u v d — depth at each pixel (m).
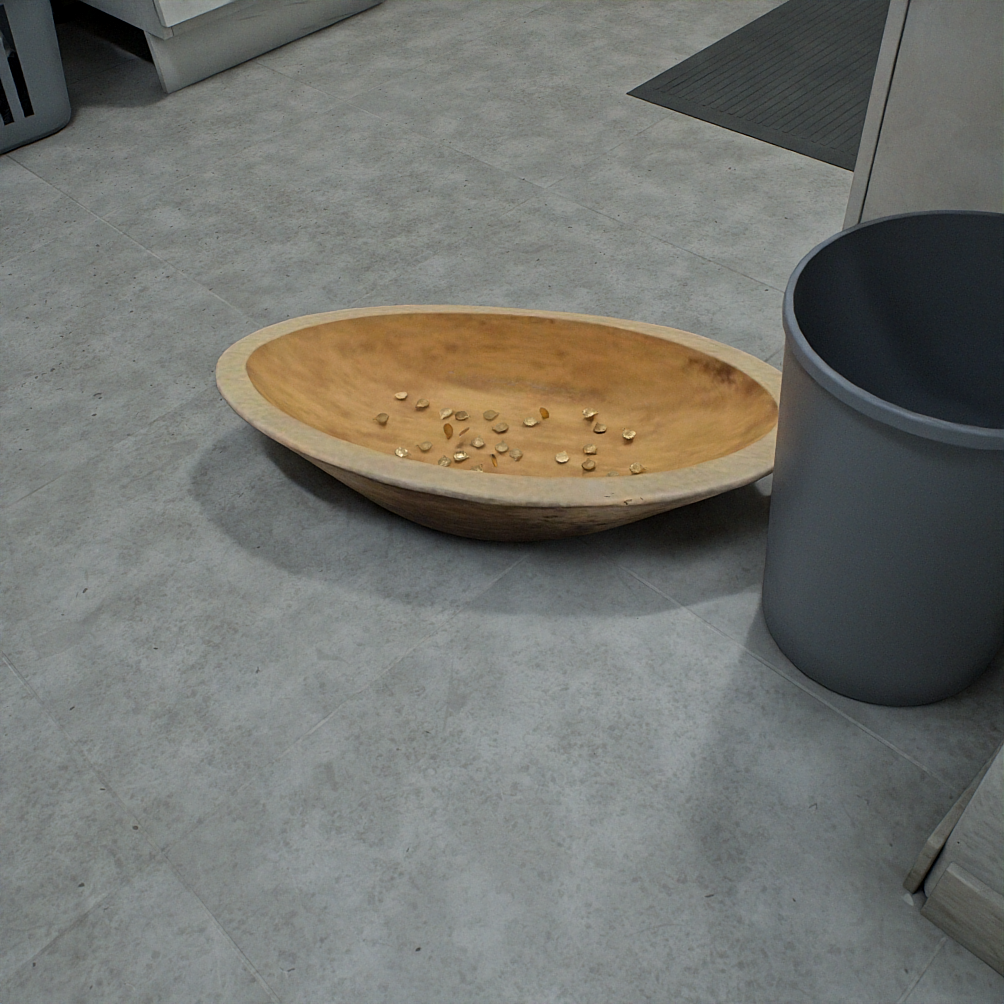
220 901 0.738
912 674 0.763
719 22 1.730
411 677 0.859
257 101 1.656
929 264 0.737
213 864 0.757
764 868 0.725
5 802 0.807
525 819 0.763
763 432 0.894
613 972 0.684
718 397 0.955
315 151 1.523
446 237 1.332
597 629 0.879
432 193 1.412
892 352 0.790
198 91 1.698
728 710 0.815
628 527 0.958
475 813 0.770
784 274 1.218
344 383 1.058
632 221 1.324
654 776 0.780
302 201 1.424
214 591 0.941
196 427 1.105
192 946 0.717
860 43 1.618
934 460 0.588
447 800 0.779
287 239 1.358
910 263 0.736
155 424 1.114
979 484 0.592
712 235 1.287
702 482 0.852
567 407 1.047
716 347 0.963
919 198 0.904
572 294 1.223
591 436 1.016
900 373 0.804
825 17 1.694
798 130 1.443
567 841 0.749
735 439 0.924
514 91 1.611
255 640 0.899
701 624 0.875
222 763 0.816
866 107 1.474
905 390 0.815
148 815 0.789
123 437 1.102
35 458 1.089
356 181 1.451
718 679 0.835
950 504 0.611
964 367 0.784
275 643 0.895
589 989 0.677
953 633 0.717
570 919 0.710
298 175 1.476
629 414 1.019
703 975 0.678
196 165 1.520
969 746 0.778
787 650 0.834
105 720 0.852
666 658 0.853
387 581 0.934
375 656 0.877
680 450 0.967
